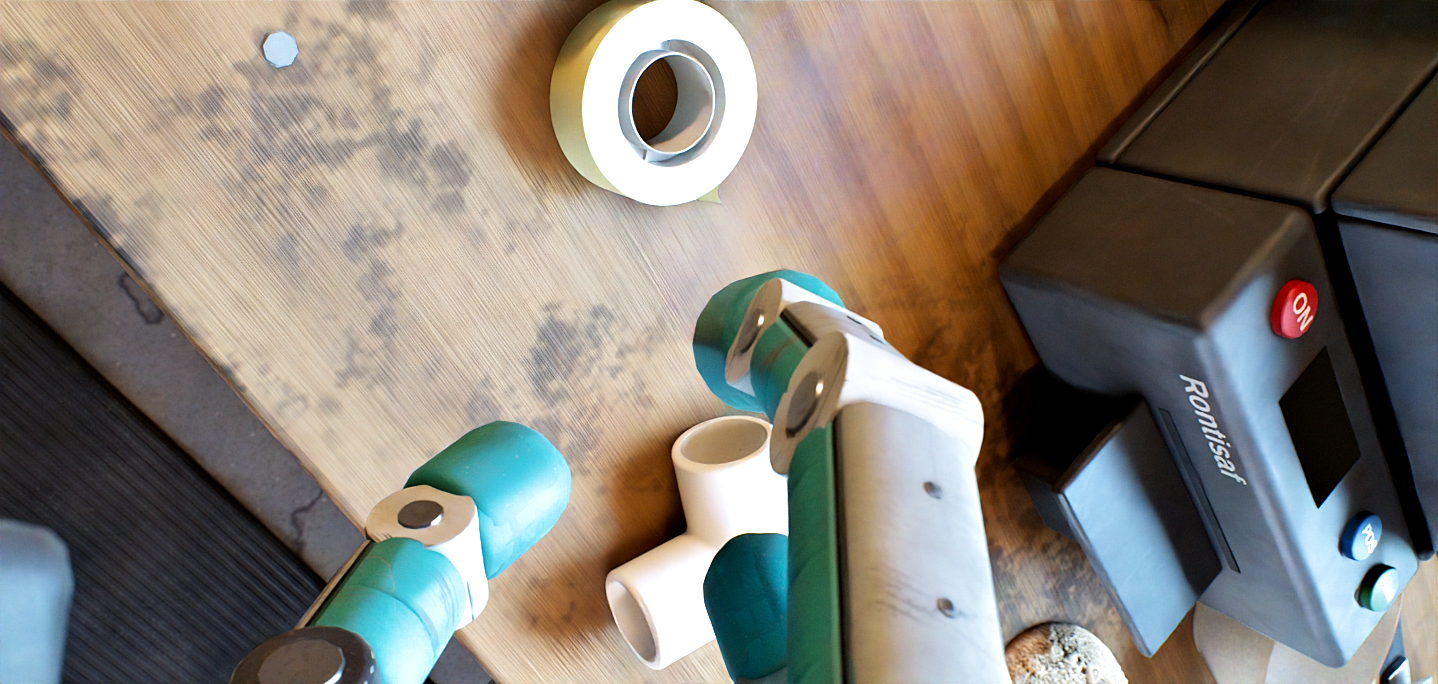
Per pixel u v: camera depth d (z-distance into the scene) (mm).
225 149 309
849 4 397
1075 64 457
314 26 312
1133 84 476
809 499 130
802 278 187
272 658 162
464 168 343
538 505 202
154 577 1239
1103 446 430
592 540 398
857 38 402
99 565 1208
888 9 405
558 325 371
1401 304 403
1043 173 463
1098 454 429
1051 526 501
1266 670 544
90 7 285
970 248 453
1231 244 399
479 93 340
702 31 349
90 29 286
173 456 1218
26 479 1153
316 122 319
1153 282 404
